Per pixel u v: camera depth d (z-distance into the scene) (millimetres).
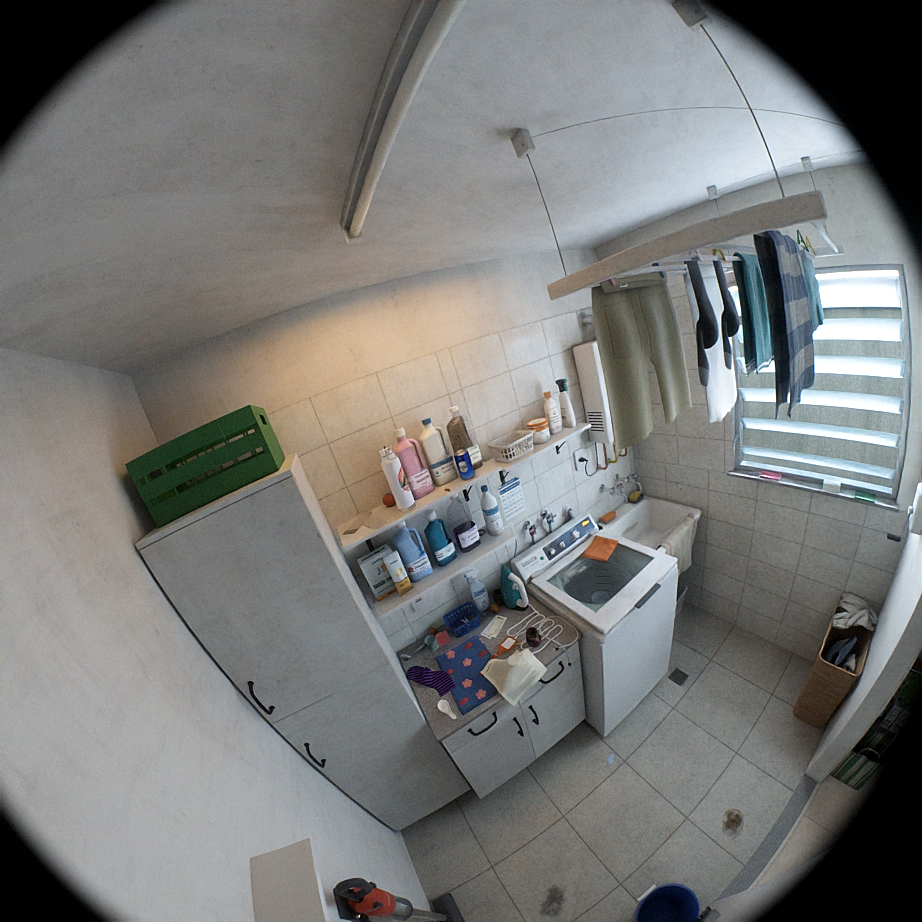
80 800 204
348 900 543
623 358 724
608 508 2045
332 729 988
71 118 112
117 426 763
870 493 759
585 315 1644
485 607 1642
